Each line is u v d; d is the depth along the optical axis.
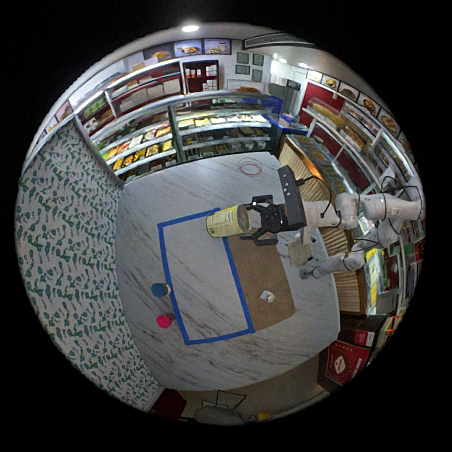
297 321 0.496
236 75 1.380
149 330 0.485
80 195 0.398
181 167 0.916
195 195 0.808
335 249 1.018
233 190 0.818
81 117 0.750
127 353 0.311
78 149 0.319
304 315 0.505
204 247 0.681
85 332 0.168
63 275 0.207
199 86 1.559
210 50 0.672
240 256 0.656
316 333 0.436
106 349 0.208
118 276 0.603
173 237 0.703
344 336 0.508
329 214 0.245
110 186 0.706
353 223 0.214
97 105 0.788
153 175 0.899
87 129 1.084
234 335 0.492
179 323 0.518
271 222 0.313
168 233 0.713
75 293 0.238
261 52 0.653
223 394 0.609
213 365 0.404
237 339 0.481
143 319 0.511
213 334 0.497
